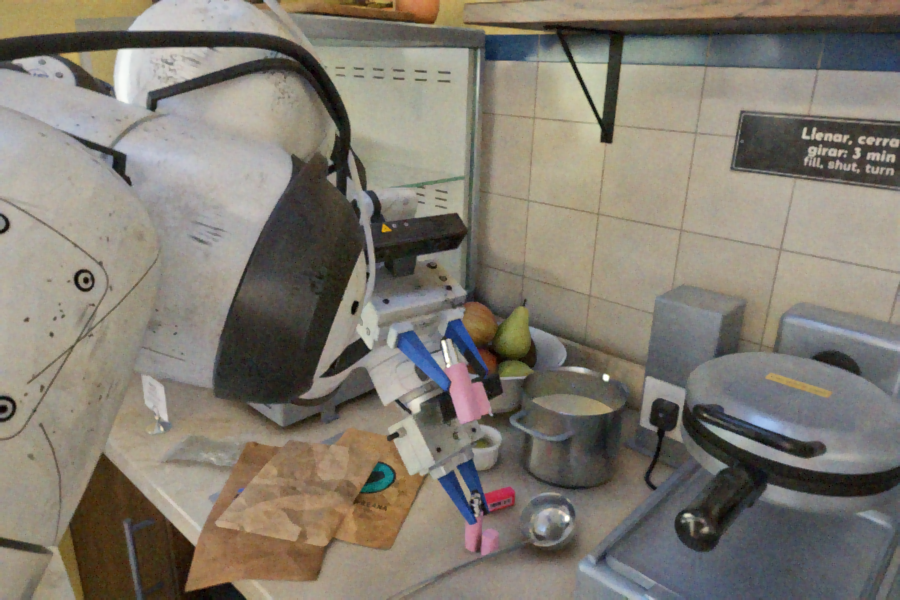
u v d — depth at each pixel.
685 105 0.984
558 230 1.193
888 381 0.759
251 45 0.298
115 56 1.350
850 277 0.886
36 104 0.248
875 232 0.854
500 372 1.095
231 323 0.249
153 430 1.020
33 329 0.157
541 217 1.212
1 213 0.157
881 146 0.825
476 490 0.793
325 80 0.343
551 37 1.110
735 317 0.922
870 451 0.576
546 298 1.248
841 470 0.576
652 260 1.080
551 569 0.771
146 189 0.245
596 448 0.898
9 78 0.260
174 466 0.941
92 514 1.295
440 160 1.231
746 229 0.965
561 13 0.831
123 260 0.184
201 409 1.095
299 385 0.276
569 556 0.792
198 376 0.270
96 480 1.214
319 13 0.917
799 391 0.652
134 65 0.306
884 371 0.760
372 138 1.347
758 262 0.964
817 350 0.805
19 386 0.154
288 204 0.264
